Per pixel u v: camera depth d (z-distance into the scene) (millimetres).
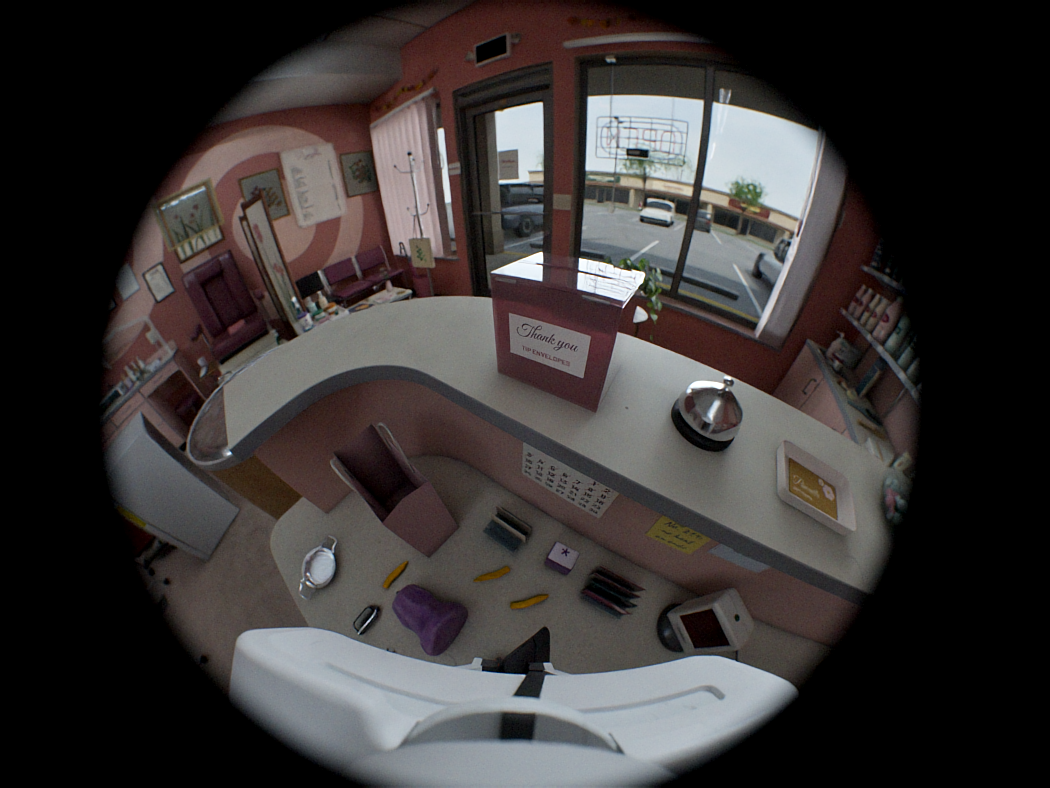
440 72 1166
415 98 1363
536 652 124
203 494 867
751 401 275
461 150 1691
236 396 328
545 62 880
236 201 1258
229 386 353
